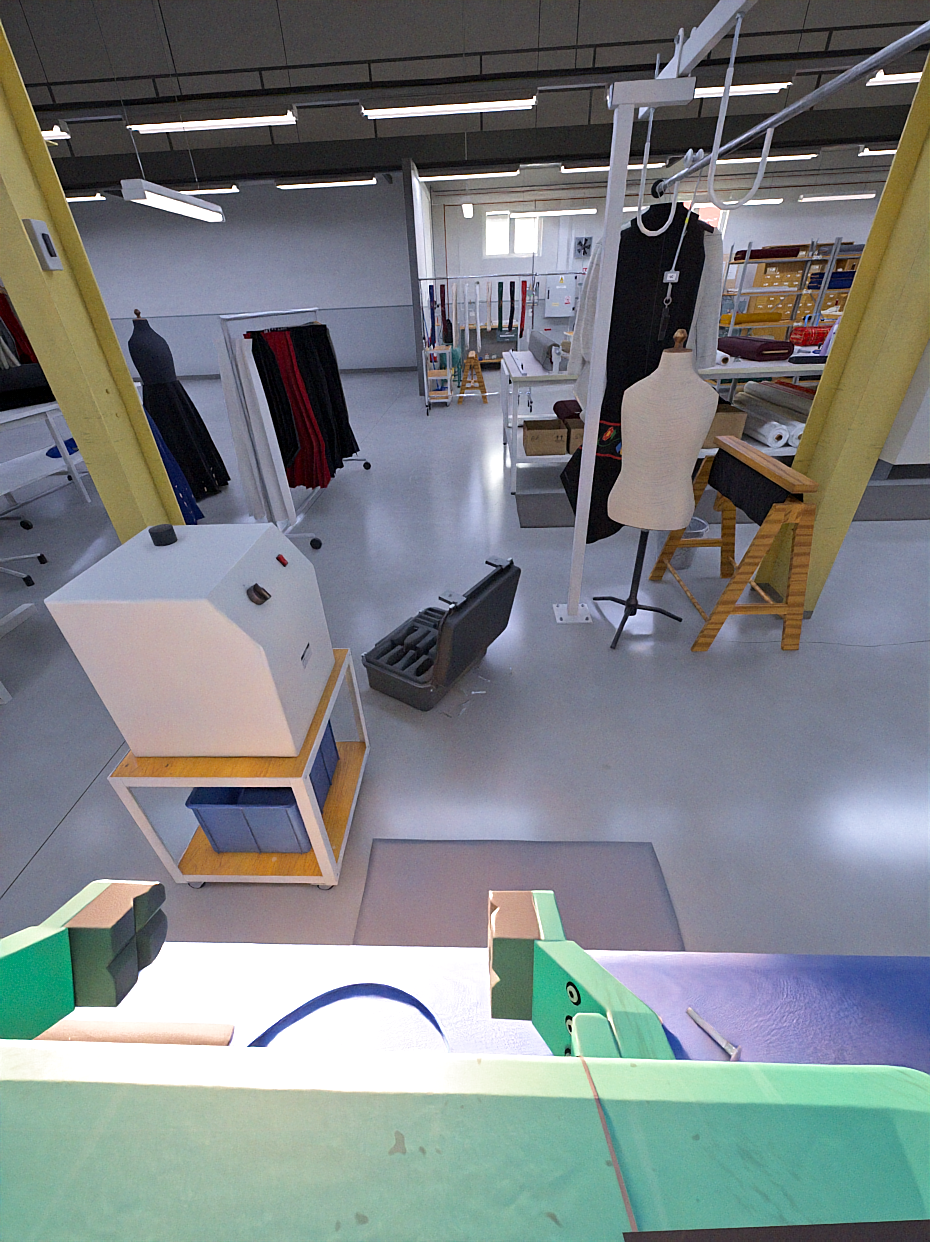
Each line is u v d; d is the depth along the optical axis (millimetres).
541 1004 95
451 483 4488
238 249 10229
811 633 2380
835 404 2165
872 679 2092
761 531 1962
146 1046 66
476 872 1451
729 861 1458
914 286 1717
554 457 3990
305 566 1270
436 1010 430
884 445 2009
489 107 4495
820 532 2225
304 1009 435
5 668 2397
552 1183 51
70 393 2021
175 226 10052
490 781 1731
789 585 2094
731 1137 55
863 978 438
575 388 2443
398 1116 56
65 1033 422
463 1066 63
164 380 3985
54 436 4105
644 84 1507
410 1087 60
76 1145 53
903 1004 421
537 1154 53
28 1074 61
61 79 8932
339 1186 50
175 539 1161
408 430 6341
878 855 1456
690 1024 415
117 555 1113
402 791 1710
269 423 2951
